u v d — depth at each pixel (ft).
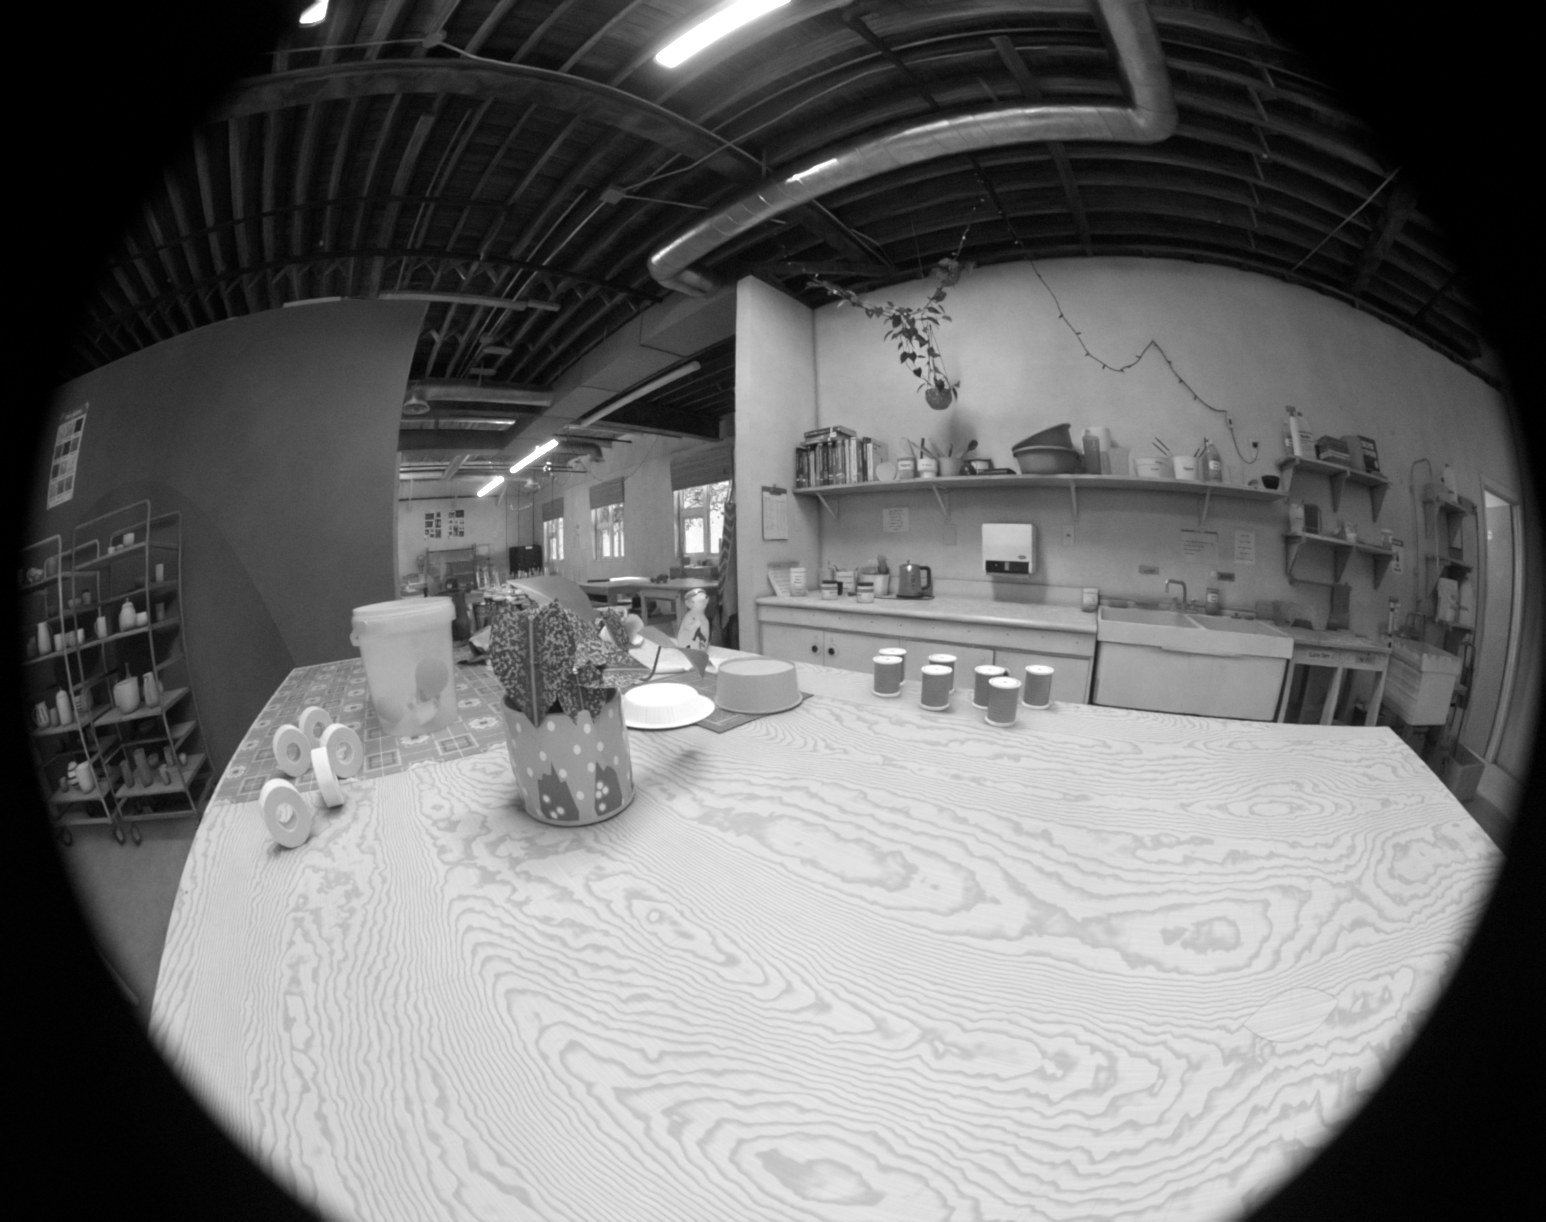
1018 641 5.756
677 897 0.954
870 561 8.753
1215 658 3.829
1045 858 0.979
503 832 1.118
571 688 1.194
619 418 19.081
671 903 0.929
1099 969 0.532
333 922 0.447
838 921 0.873
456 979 0.507
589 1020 0.525
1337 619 2.894
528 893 0.872
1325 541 2.837
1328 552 3.009
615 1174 0.168
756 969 0.725
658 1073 0.428
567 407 14.868
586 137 4.058
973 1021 0.516
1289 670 2.972
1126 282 4.840
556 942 0.726
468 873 0.881
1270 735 1.159
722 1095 0.394
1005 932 0.745
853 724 2.136
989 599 7.869
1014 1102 0.287
